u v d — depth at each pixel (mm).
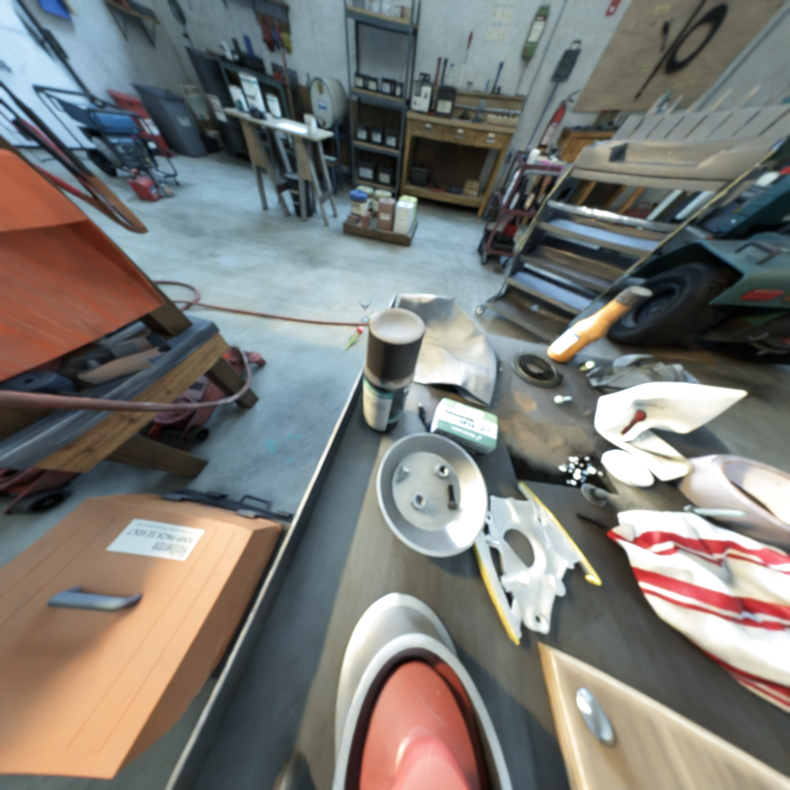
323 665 205
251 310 1793
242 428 1193
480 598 239
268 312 1800
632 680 225
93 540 575
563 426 381
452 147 3714
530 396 414
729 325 1639
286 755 185
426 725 150
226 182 3462
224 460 1089
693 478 326
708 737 206
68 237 532
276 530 727
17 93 2856
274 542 744
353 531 261
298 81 3697
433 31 3138
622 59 3048
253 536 605
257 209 3045
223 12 3548
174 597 525
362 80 3278
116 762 435
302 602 224
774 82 3121
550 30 3001
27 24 2911
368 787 142
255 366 1454
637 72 3089
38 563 554
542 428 374
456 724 154
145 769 673
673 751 198
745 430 1521
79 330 560
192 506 701
